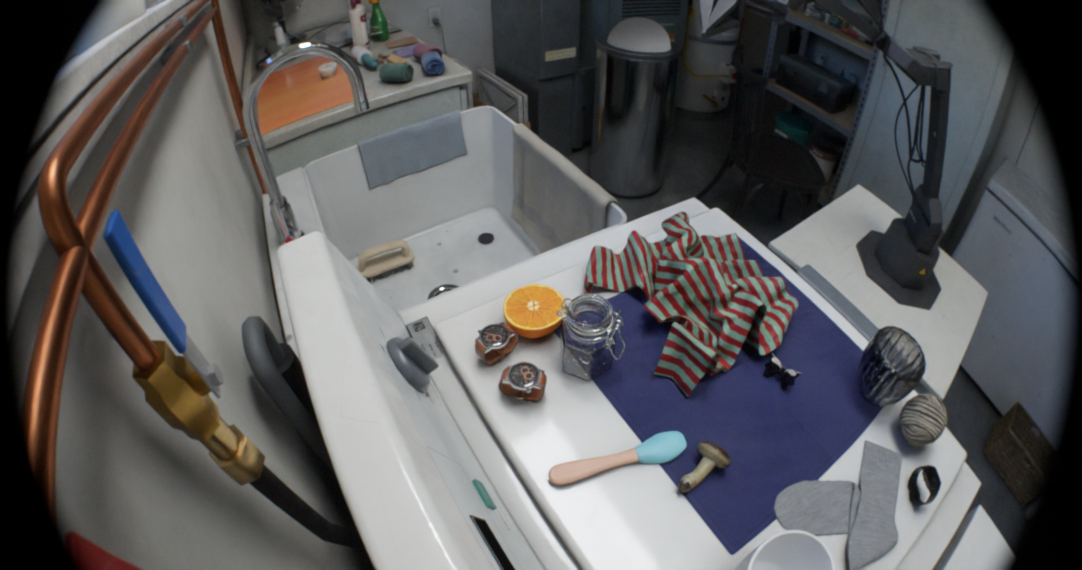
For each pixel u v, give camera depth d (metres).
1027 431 1.169
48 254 0.127
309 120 1.099
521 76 2.341
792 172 1.731
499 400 0.517
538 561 0.409
